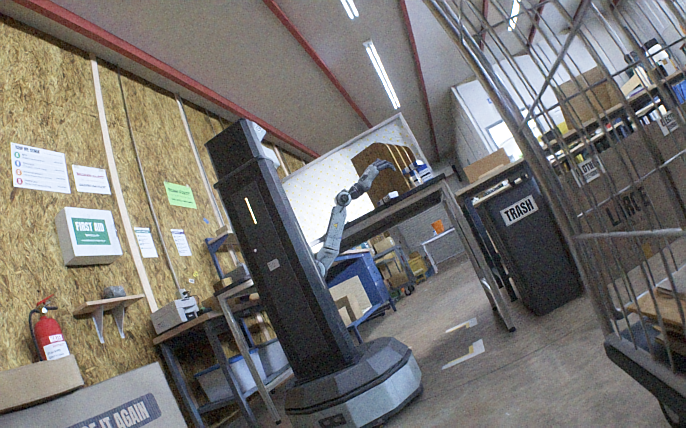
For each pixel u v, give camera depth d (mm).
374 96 6154
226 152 1525
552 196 578
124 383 741
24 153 1693
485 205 1650
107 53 2726
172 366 2032
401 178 1889
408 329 3071
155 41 2930
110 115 2617
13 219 1496
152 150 2994
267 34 3610
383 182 1950
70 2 2032
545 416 775
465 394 1189
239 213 1470
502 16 394
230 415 2378
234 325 1959
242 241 1463
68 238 1722
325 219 2533
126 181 2525
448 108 8290
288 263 1400
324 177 2553
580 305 1385
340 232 1662
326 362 1342
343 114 6308
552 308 1544
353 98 5902
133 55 2791
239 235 1468
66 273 1718
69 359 608
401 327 3350
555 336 1240
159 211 2756
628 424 543
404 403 1273
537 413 811
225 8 2993
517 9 4836
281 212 1429
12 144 1617
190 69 3543
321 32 3969
